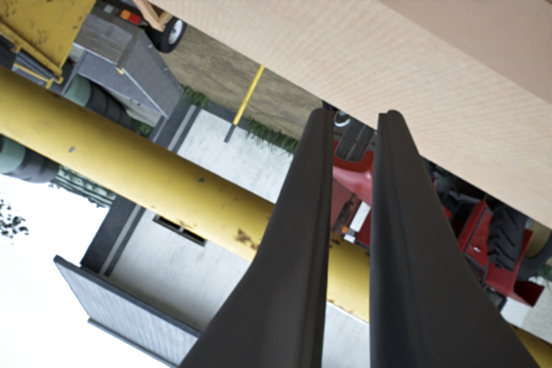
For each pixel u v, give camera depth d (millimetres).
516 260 5166
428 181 69
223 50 7080
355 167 4410
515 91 124
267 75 7184
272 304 57
